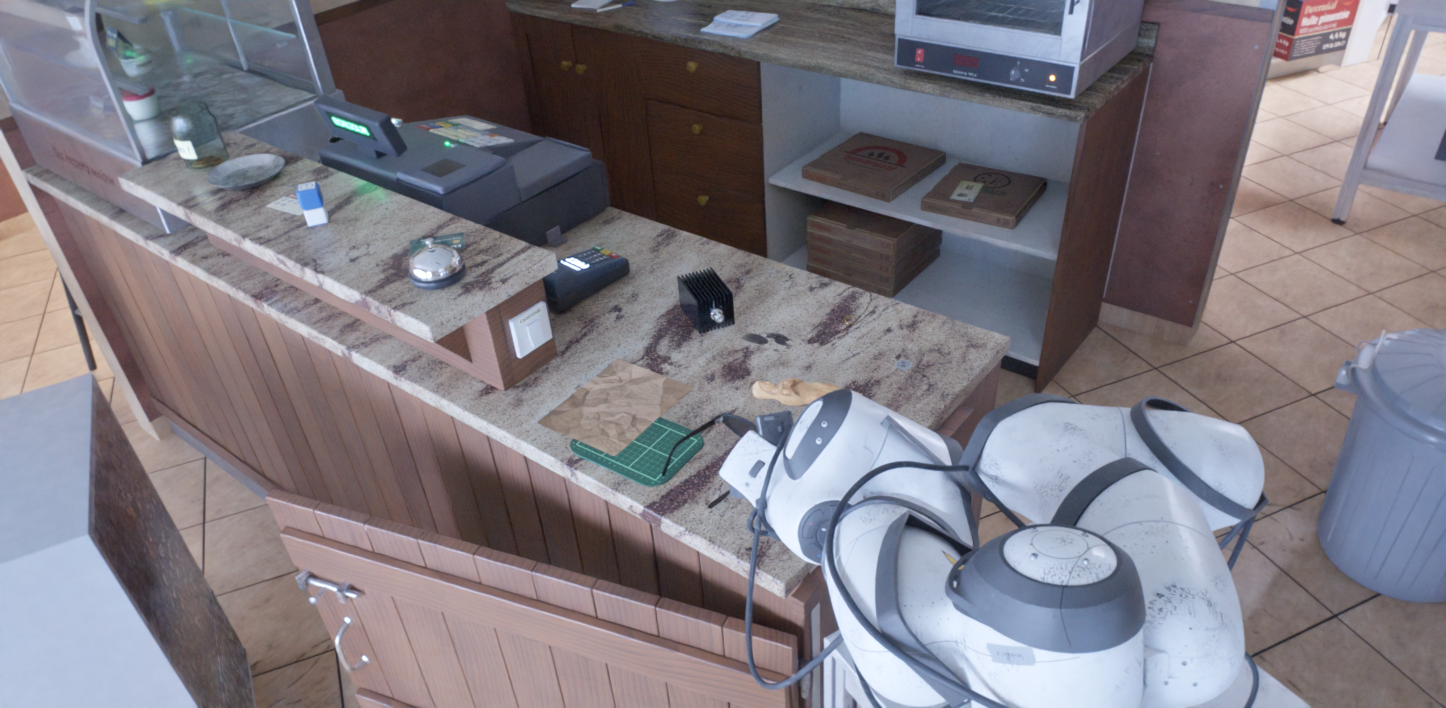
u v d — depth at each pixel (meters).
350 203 1.710
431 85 3.351
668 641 1.367
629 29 3.167
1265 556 2.365
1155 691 0.660
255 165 1.862
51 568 1.450
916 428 1.010
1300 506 2.485
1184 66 2.645
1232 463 0.863
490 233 1.589
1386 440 2.060
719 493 1.344
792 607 1.239
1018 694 0.618
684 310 1.717
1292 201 3.776
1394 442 2.041
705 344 1.640
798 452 0.990
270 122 2.163
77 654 1.544
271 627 2.379
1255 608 2.240
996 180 2.959
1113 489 0.789
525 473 1.606
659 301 1.761
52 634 1.506
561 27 3.377
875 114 3.309
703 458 1.405
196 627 1.906
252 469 2.620
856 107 3.343
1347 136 4.209
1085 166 2.513
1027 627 0.599
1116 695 0.607
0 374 3.361
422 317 1.392
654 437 1.446
